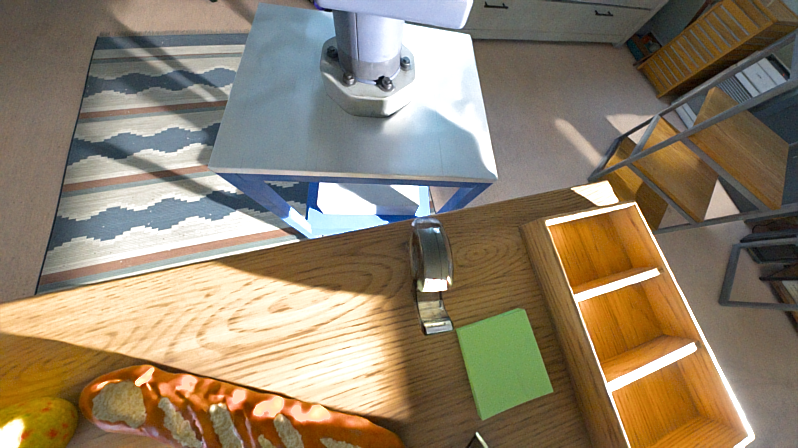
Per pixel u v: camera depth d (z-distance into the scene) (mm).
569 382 223
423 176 359
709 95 1003
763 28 1225
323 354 195
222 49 1158
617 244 280
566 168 1311
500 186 1185
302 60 392
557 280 222
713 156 861
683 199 1045
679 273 1212
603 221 288
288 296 205
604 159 1359
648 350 227
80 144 888
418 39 462
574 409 215
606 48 1837
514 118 1367
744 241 1351
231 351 184
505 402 199
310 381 187
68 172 848
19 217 777
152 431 143
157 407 148
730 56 1413
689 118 1640
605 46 1845
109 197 846
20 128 871
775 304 1017
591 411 203
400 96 359
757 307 1067
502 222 269
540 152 1314
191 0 1238
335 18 276
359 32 272
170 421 147
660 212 1248
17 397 153
